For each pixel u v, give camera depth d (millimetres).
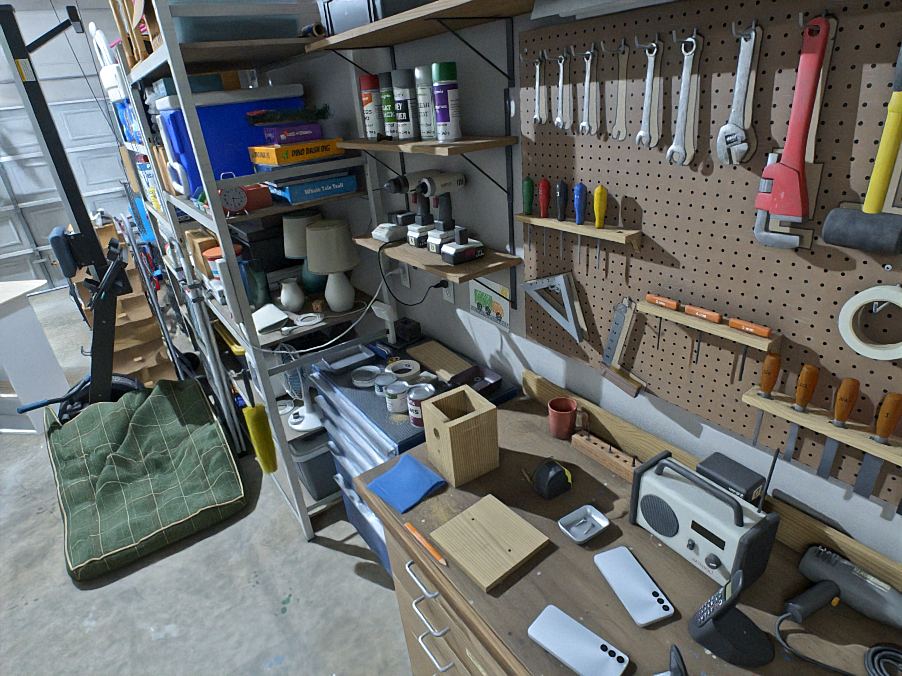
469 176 1608
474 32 1385
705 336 1061
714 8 845
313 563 2263
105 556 2251
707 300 1031
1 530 2605
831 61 739
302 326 2125
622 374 1256
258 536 2433
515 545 1104
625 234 1090
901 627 848
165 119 2060
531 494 1258
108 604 2150
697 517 977
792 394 949
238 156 2177
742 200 911
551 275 1382
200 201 2000
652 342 1178
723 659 860
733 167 905
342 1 1412
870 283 790
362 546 2327
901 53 650
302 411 2368
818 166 797
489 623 964
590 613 964
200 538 2451
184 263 2508
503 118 1402
